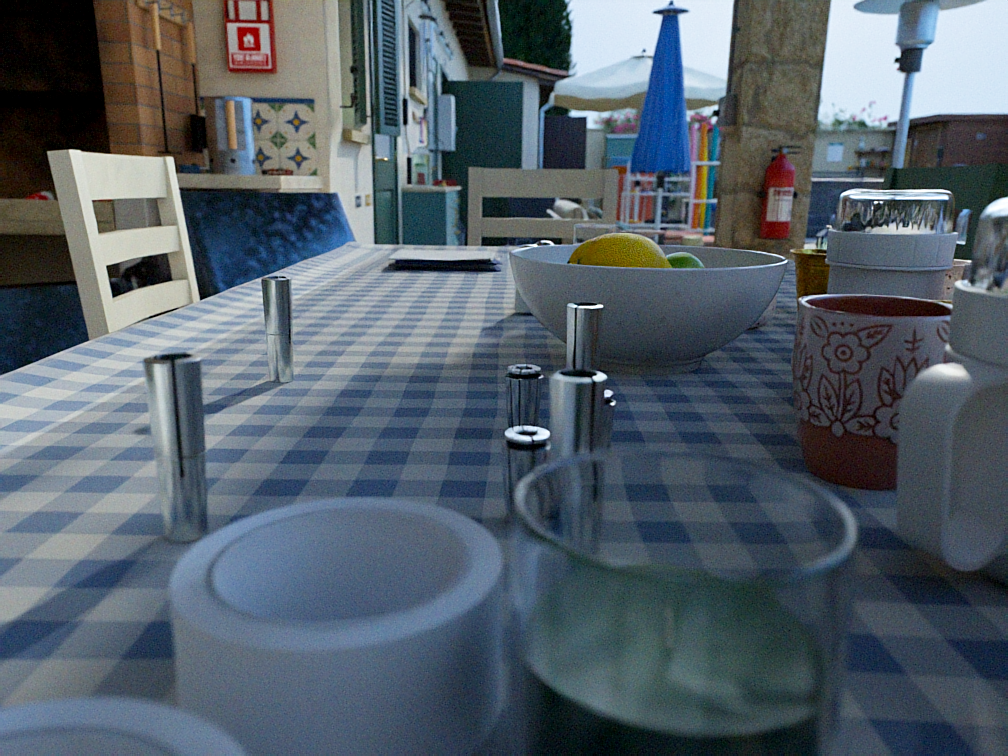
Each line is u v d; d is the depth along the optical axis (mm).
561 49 21777
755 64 3145
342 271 1472
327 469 471
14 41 3396
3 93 2965
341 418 571
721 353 807
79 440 517
